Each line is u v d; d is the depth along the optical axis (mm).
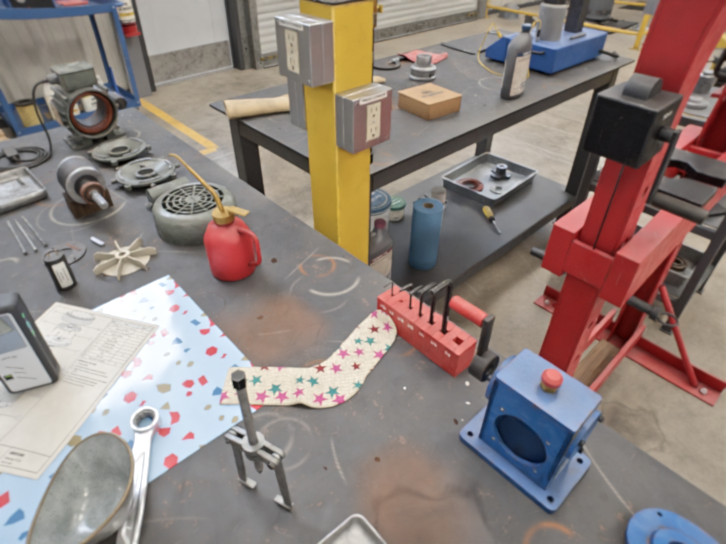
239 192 1151
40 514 517
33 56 3668
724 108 1390
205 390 695
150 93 4289
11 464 602
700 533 526
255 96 1684
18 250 966
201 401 680
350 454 618
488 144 2800
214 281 890
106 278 896
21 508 561
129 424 649
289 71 888
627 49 5700
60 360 736
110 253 928
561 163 3238
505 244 2157
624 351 1678
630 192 898
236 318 813
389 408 672
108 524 493
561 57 1859
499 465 595
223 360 739
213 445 627
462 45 2248
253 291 868
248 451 498
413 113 1551
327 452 620
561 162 3250
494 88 1757
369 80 945
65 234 1011
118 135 1408
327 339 775
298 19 827
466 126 1474
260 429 646
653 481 586
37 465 599
